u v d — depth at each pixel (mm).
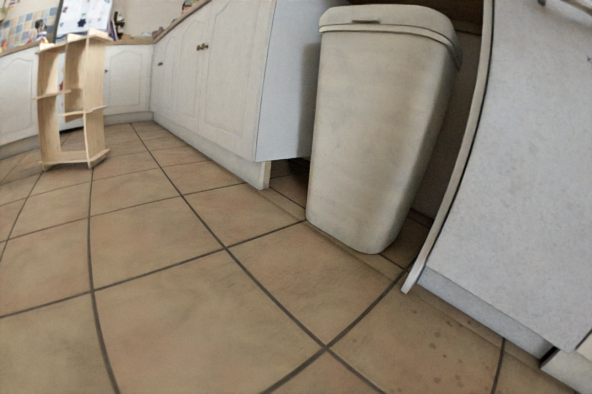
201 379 277
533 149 243
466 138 346
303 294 480
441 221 417
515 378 256
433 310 462
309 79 836
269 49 666
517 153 268
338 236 680
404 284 505
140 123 2034
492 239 327
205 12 898
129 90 1856
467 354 342
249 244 607
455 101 744
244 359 326
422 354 355
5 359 111
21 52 605
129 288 393
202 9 918
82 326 276
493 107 280
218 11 807
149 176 894
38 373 148
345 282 529
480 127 309
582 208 181
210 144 1170
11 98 712
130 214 625
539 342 285
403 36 382
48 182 689
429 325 421
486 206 329
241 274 505
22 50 603
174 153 1216
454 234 384
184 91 1225
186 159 1145
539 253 256
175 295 413
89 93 750
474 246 356
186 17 1085
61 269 362
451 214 383
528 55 198
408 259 639
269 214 764
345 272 561
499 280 320
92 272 395
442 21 321
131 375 242
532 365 269
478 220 344
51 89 694
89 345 252
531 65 201
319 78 582
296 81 801
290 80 781
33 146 1062
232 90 828
